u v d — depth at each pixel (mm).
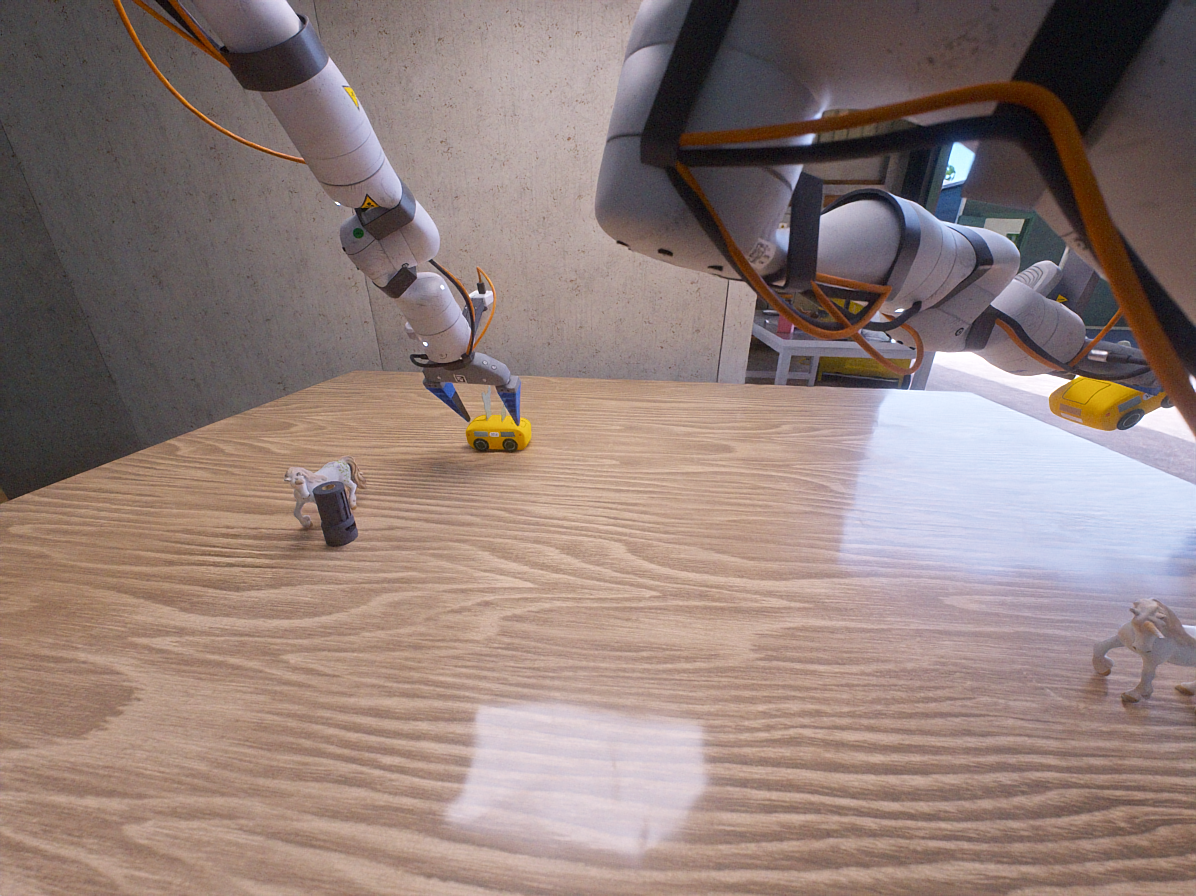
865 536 562
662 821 272
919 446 844
